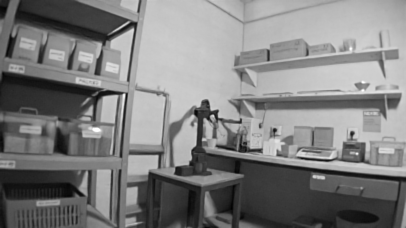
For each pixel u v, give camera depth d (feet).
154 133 5.929
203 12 7.247
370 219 4.480
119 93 4.055
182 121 6.594
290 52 6.528
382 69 5.271
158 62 6.037
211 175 5.170
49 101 4.152
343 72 6.051
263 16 8.117
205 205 7.206
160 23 6.075
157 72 6.014
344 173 3.918
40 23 3.895
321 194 6.060
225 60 7.975
